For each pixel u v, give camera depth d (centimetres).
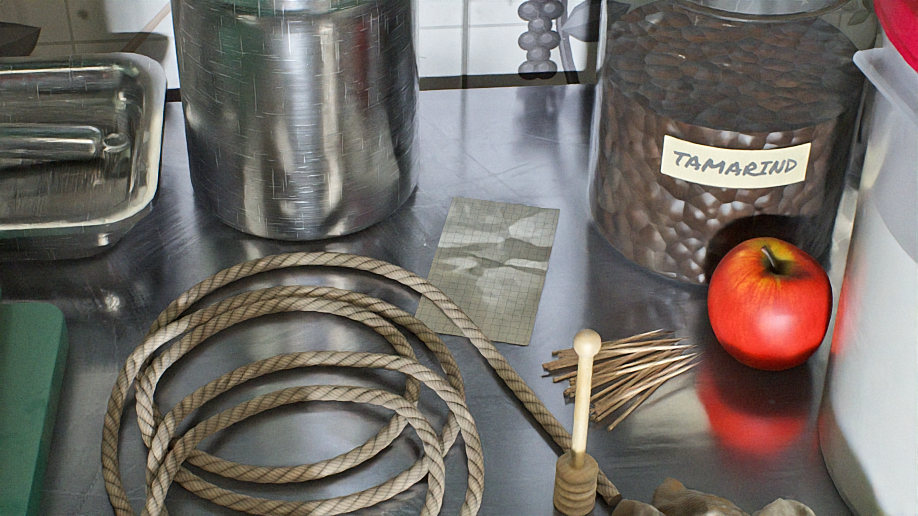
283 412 79.7
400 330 84.7
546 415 78.8
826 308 79.9
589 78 106.6
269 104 84.1
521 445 78.2
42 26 99.5
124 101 97.8
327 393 79.9
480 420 79.6
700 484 76.4
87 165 95.4
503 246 90.5
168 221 91.8
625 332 85.0
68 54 97.3
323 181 87.5
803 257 81.3
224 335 84.2
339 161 87.0
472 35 103.5
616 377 82.1
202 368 82.1
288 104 84.0
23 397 77.3
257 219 89.4
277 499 75.1
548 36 104.2
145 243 90.1
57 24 99.6
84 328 84.4
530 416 79.8
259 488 75.7
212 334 83.9
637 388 80.4
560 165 96.9
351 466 76.6
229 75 83.6
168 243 90.2
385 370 82.3
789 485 76.5
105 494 75.2
